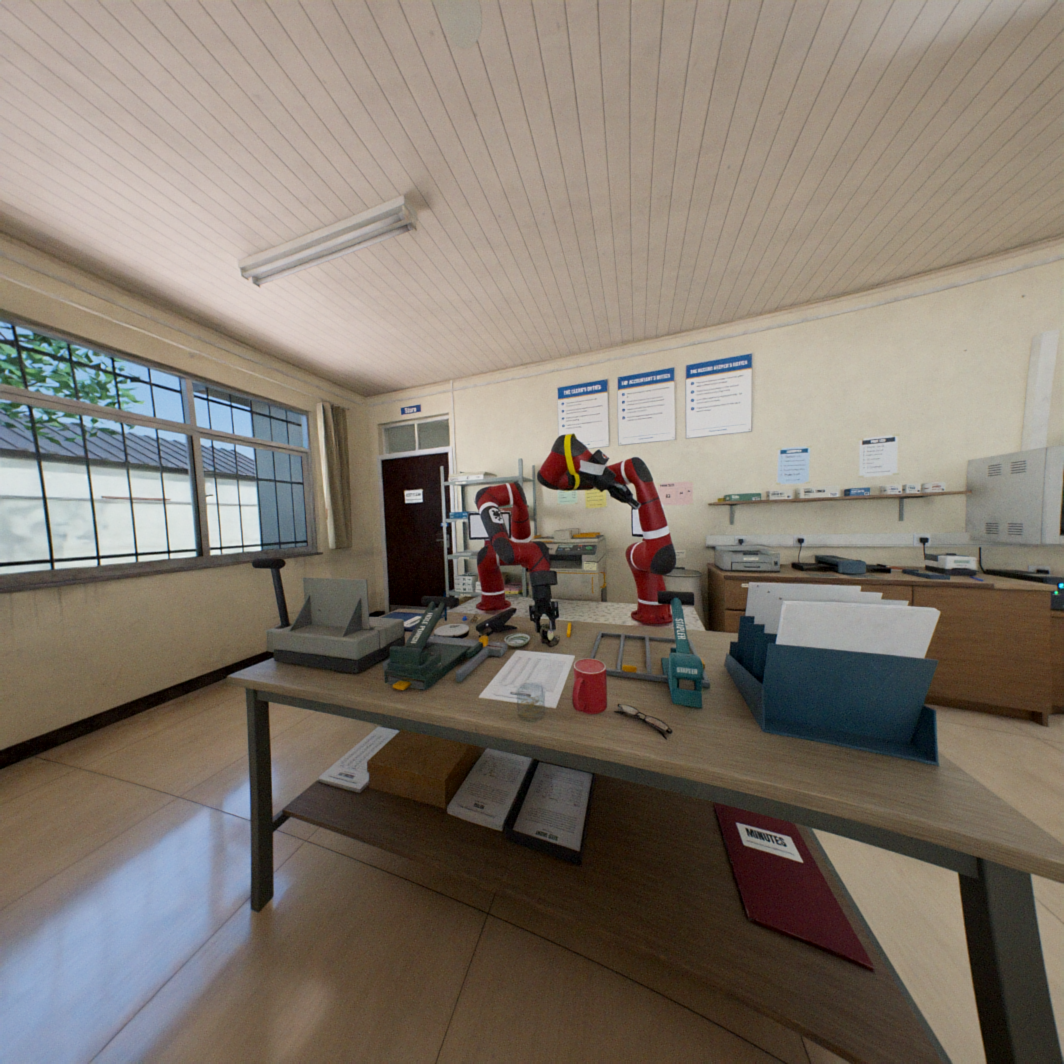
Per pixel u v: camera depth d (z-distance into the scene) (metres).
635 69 1.204
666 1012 0.819
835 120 1.405
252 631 2.796
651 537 1.287
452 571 3.704
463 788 1.120
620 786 1.133
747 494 2.539
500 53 1.154
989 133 1.541
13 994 0.976
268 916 1.038
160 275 2.081
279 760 1.675
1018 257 2.204
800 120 1.389
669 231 1.825
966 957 0.944
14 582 1.862
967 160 1.631
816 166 1.561
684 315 2.578
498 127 1.338
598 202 1.644
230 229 1.764
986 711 1.943
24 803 1.579
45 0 1.133
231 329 2.598
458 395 3.552
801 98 1.325
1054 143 1.630
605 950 0.917
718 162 1.504
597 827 0.990
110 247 1.908
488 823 1.000
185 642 2.407
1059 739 1.766
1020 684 1.853
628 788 1.124
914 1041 0.642
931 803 0.516
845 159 1.548
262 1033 0.831
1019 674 1.852
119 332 2.170
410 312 2.422
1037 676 1.834
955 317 2.288
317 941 0.970
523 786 1.103
